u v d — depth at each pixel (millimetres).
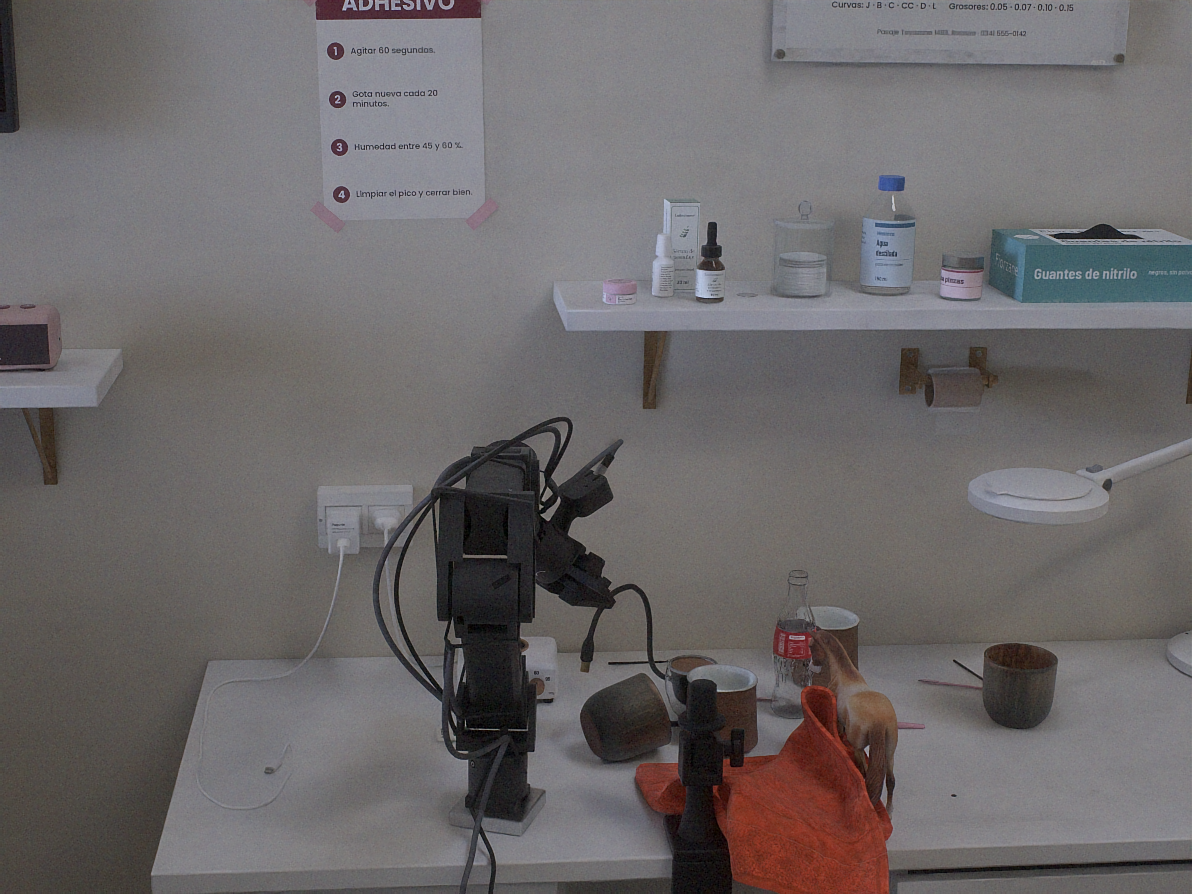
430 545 2288
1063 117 2223
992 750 2075
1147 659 2347
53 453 2204
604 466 1997
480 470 1787
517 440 1695
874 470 2320
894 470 2323
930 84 2196
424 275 2197
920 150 2217
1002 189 2240
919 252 2250
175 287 2171
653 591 2334
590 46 2144
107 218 2141
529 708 1871
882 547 2349
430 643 2323
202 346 2193
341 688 2216
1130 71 2216
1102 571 2389
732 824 1801
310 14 2103
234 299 2182
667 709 2172
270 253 2171
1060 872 1895
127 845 2355
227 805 1906
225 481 2240
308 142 2141
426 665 2269
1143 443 2347
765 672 2286
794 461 2306
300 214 2163
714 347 2256
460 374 2234
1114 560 2387
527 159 2172
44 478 2211
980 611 2387
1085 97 2219
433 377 2231
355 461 2249
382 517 2209
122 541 2247
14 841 2338
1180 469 2362
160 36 2093
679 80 2165
